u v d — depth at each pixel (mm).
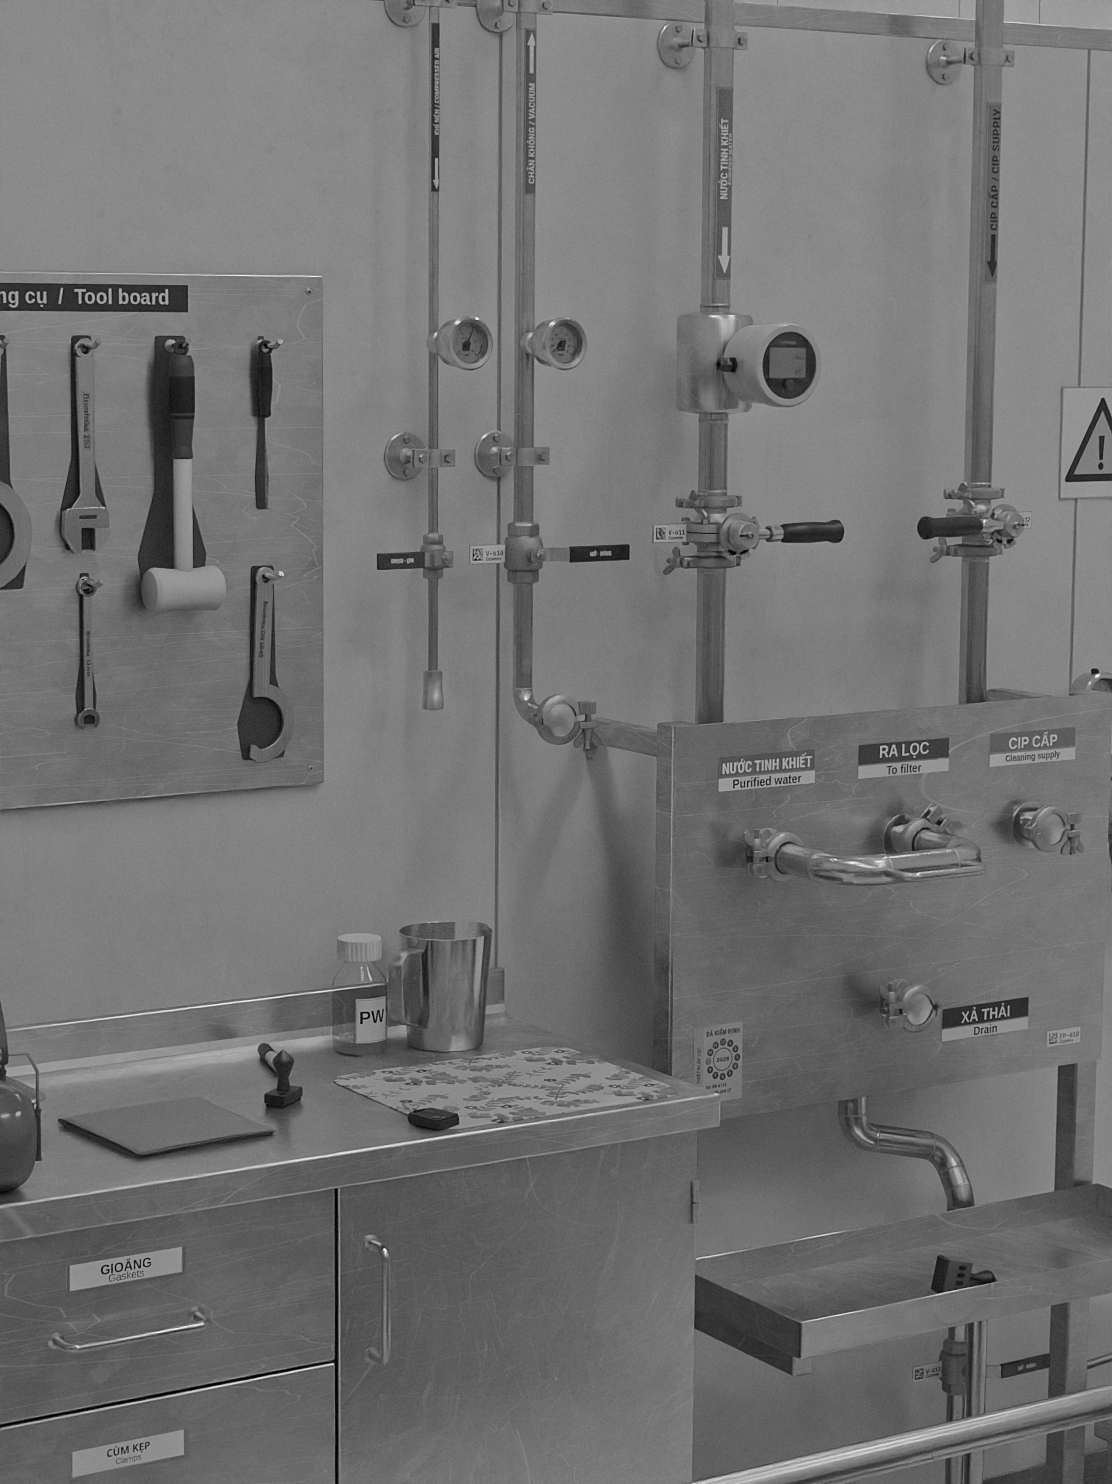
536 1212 3534
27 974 3675
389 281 3825
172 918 3769
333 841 3876
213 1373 3334
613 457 4031
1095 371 4454
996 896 4175
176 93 3644
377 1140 3401
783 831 3970
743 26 4060
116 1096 3583
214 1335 3329
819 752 3986
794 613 4218
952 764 4107
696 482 4106
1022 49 4314
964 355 4323
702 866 3908
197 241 3681
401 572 3883
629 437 4041
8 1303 3195
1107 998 4612
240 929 3820
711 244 3945
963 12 8702
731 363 3852
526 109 3805
